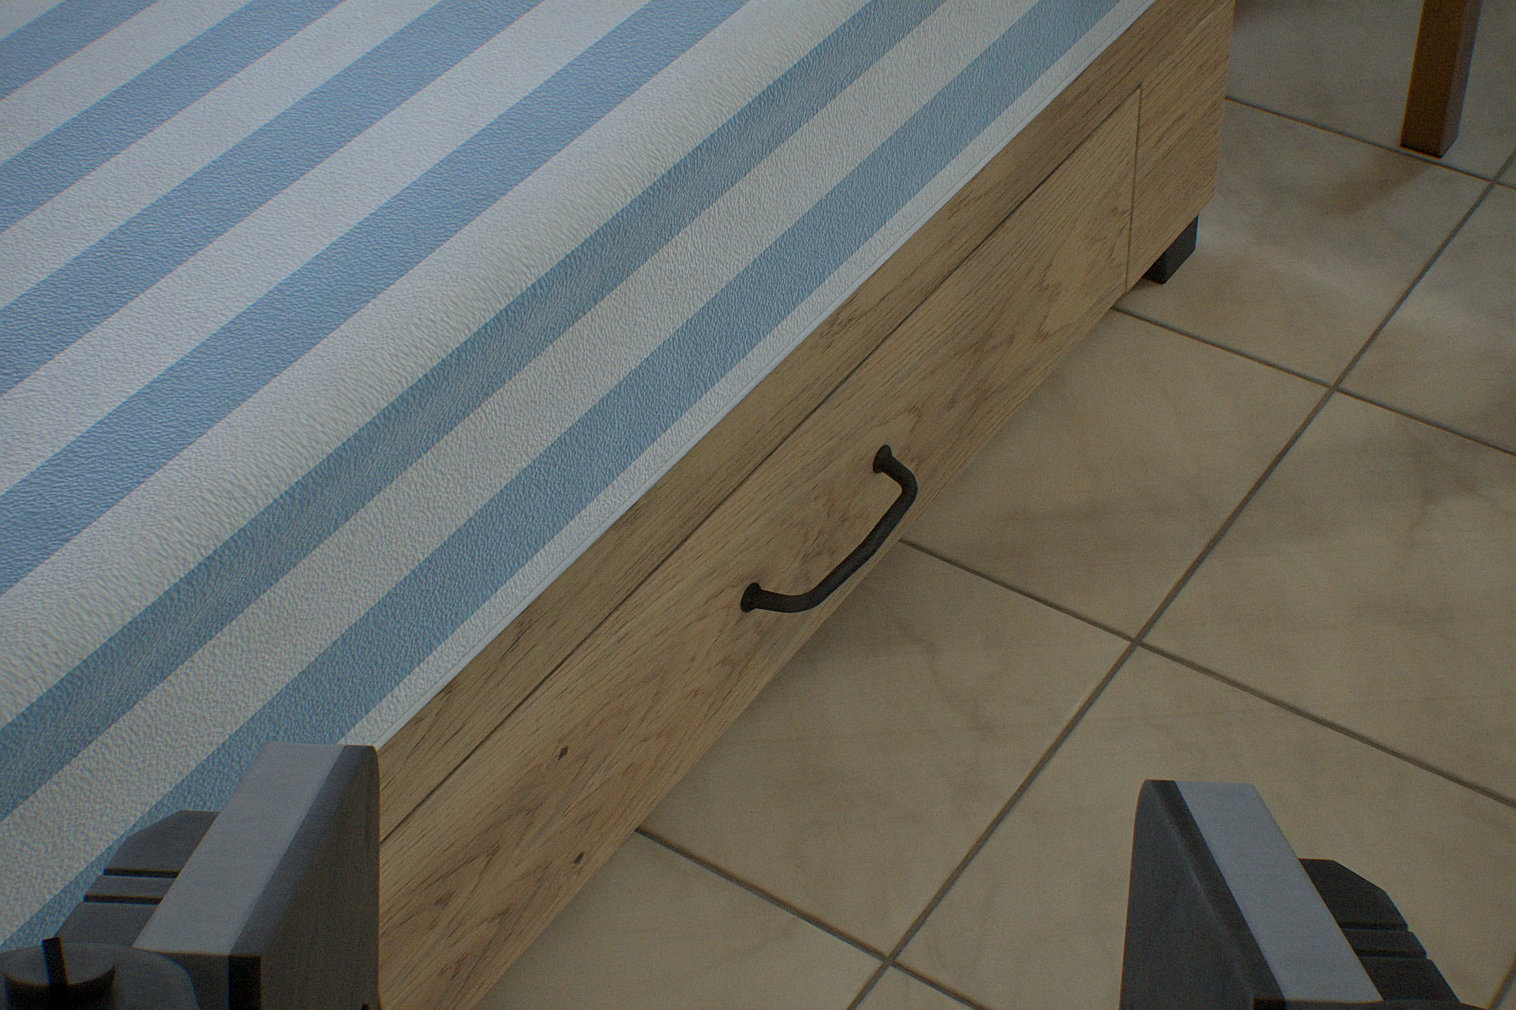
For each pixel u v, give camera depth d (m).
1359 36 2.274
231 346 1.155
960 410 1.726
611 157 1.267
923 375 1.649
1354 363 1.922
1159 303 1.987
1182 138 1.902
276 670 1.147
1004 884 1.548
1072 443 1.863
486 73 1.327
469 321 1.182
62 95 1.335
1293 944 0.125
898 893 1.547
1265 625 1.709
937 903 1.542
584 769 1.442
